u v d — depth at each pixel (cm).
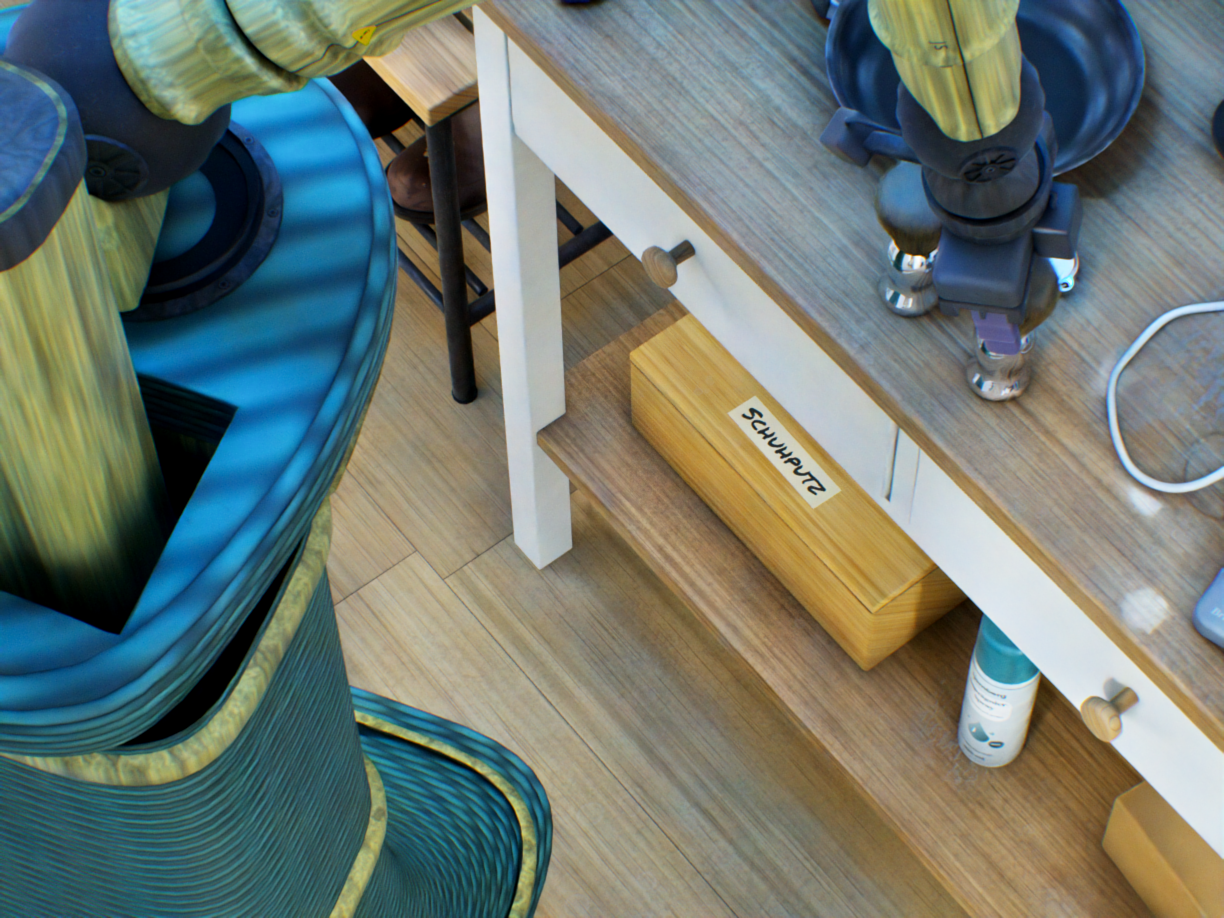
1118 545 173.0
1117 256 184.0
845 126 161.1
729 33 193.9
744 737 255.8
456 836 215.6
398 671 259.7
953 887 224.0
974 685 220.4
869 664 232.8
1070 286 181.8
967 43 139.1
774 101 190.9
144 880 158.6
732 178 187.6
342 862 177.7
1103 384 179.0
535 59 195.2
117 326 135.7
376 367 151.4
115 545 144.3
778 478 230.8
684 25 194.3
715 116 190.3
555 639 261.2
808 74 192.0
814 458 231.7
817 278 183.4
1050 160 157.2
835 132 161.6
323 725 164.5
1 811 156.9
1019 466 176.0
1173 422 177.4
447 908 207.9
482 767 223.2
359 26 132.7
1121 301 182.2
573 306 280.0
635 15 194.9
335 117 156.5
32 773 150.3
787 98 191.0
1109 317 181.5
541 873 221.4
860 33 191.6
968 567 187.7
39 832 157.4
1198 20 194.1
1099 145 183.6
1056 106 189.7
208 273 149.5
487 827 219.0
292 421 146.2
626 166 197.4
